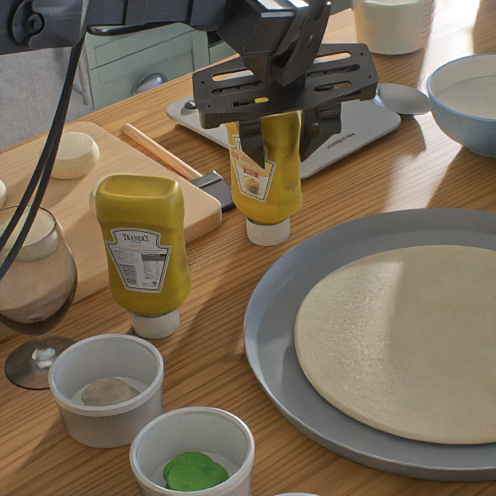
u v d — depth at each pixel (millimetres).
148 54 2822
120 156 1251
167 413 891
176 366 1005
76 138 1237
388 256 1095
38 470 916
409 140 1282
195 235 1150
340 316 1028
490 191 1193
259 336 1026
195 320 1054
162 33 2821
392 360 978
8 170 1241
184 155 1284
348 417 939
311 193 1209
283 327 1034
